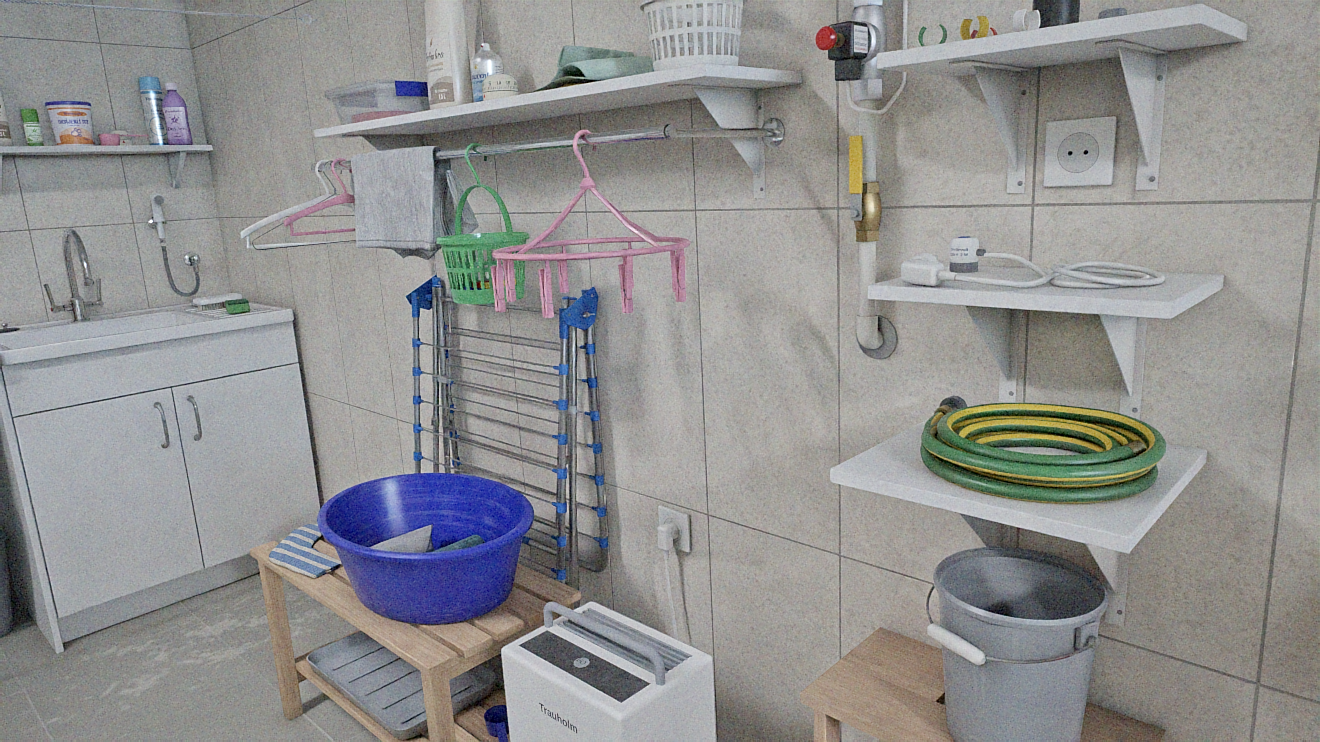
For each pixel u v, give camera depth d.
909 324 1.302
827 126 1.333
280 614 2.037
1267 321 0.986
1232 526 1.052
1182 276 1.001
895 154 1.264
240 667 2.336
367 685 1.967
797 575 1.556
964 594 1.199
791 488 1.526
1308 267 0.951
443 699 1.520
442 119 1.681
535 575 1.800
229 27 2.789
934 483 0.987
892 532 1.396
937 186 1.228
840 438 1.431
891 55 1.009
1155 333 1.069
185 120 2.930
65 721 2.134
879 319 1.329
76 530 2.459
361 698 1.917
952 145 1.202
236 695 2.205
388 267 2.374
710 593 1.727
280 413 2.851
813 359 1.438
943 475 0.988
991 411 1.115
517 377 2.047
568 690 1.344
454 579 1.567
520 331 2.002
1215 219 1.002
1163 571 1.118
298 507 2.934
